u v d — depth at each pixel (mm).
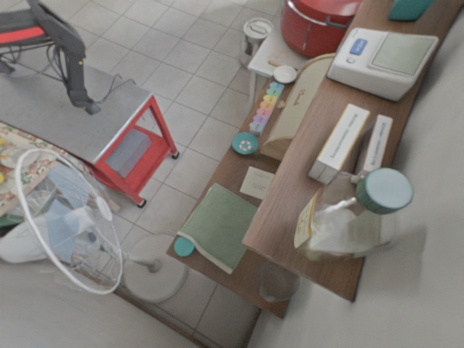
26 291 1012
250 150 978
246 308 1524
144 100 1323
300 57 1351
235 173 944
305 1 1122
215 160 1944
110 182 1641
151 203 1809
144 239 1684
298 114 880
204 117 2115
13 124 1265
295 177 432
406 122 480
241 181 930
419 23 571
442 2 587
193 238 822
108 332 960
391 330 264
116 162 1586
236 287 784
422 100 462
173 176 1894
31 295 993
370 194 200
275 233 393
